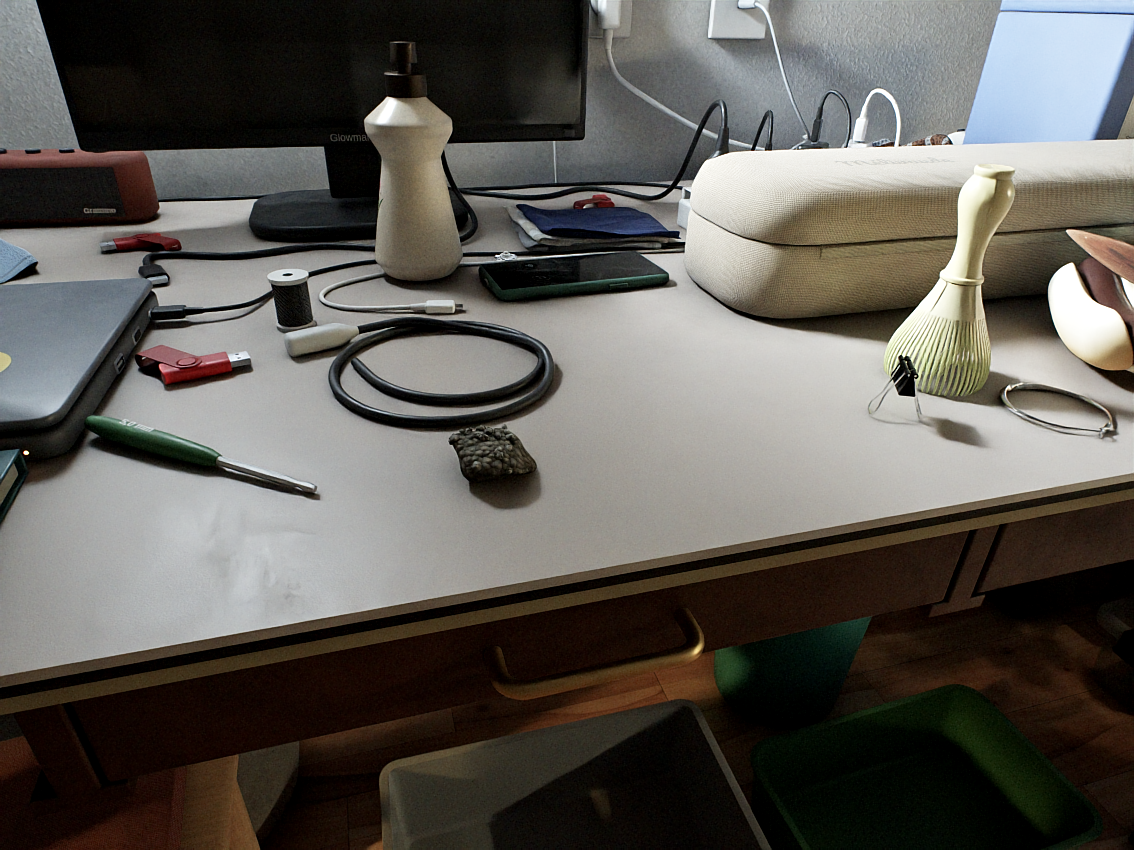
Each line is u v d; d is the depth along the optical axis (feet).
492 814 3.198
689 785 3.269
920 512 1.146
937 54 3.430
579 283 1.945
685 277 2.104
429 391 1.457
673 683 3.872
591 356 1.618
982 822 3.236
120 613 0.918
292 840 3.107
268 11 2.161
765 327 1.789
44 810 1.066
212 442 1.273
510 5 2.329
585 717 3.675
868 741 3.355
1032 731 3.664
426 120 1.802
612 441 1.306
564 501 1.146
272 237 2.309
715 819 3.028
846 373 1.573
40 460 1.212
